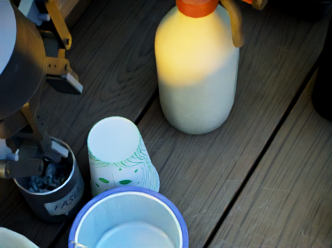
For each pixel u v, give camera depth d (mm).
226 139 762
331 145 746
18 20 379
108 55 820
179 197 741
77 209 737
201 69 640
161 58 656
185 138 768
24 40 384
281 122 781
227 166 749
